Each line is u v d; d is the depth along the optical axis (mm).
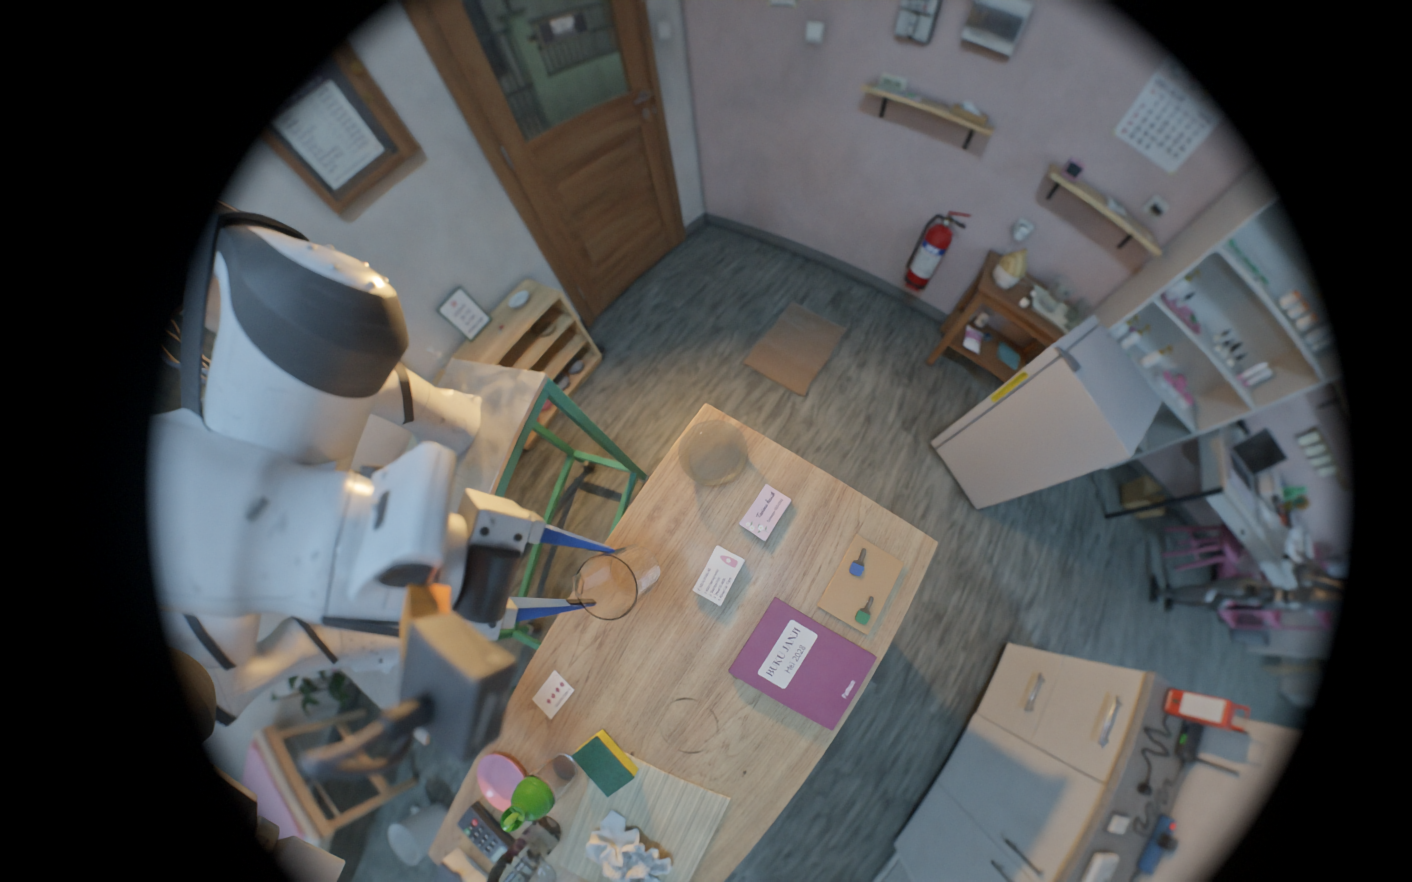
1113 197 670
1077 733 662
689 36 877
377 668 416
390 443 1012
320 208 398
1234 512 751
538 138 831
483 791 389
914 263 1451
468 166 703
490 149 716
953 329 1412
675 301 1836
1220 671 1094
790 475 583
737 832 407
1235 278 495
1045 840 512
